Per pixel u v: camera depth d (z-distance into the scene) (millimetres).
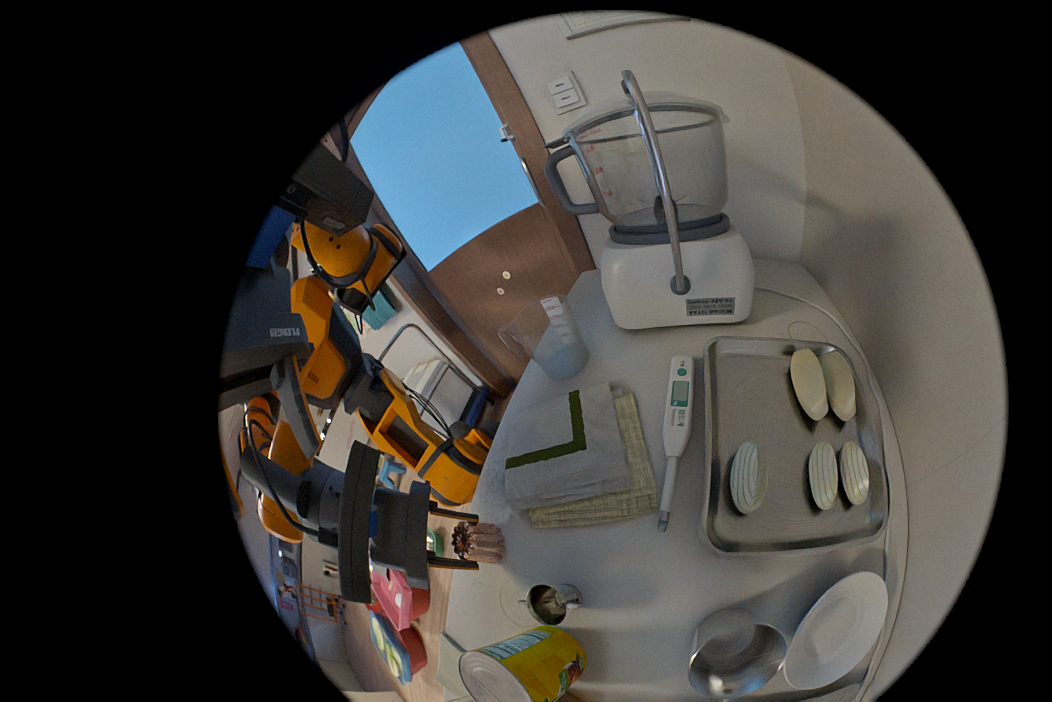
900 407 133
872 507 113
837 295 265
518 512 241
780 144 152
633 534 198
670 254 229
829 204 172
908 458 108
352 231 77
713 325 315
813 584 110
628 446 245
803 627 83
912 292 75
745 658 85
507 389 1461
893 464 121
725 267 223
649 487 217
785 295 308
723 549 152
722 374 264
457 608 176
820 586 105
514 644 102
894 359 141
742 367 260
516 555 211
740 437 217
